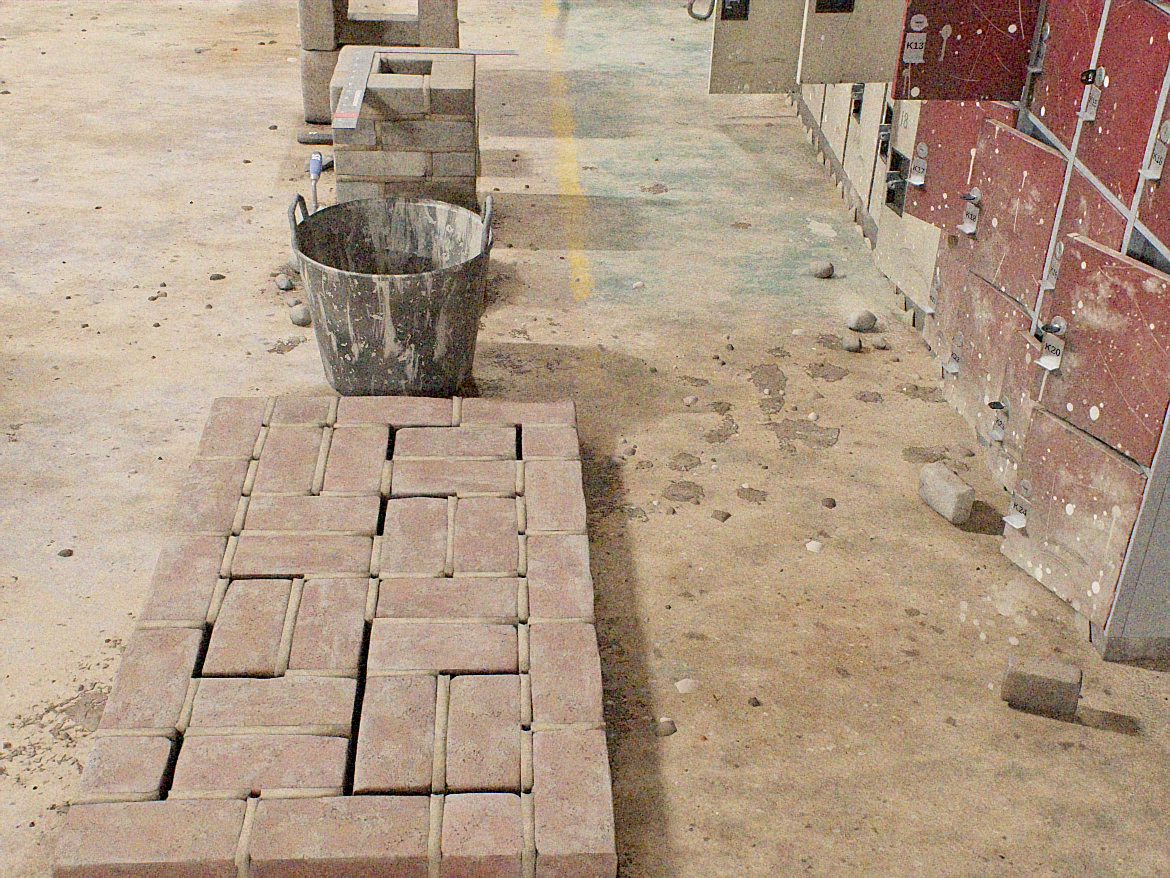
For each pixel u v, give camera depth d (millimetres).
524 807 1760
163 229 3435
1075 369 2066
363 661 2037
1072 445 2115
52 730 1955
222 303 3102
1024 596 2290
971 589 2301
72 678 2047
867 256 3441
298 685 1937
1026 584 2318
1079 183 2235
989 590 2301
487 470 2419
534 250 3404
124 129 4026
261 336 2976
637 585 2279
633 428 2703
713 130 4200
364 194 3365
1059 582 2203
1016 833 1852
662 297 3206
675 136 4144
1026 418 2392
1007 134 2403
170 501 2440
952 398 2713
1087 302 2016
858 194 3607
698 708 2034
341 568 2167
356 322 2623
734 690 2070
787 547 2384
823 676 2104
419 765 1814
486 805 1759
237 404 2582
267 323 3028
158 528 2371
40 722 1968
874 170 3440
